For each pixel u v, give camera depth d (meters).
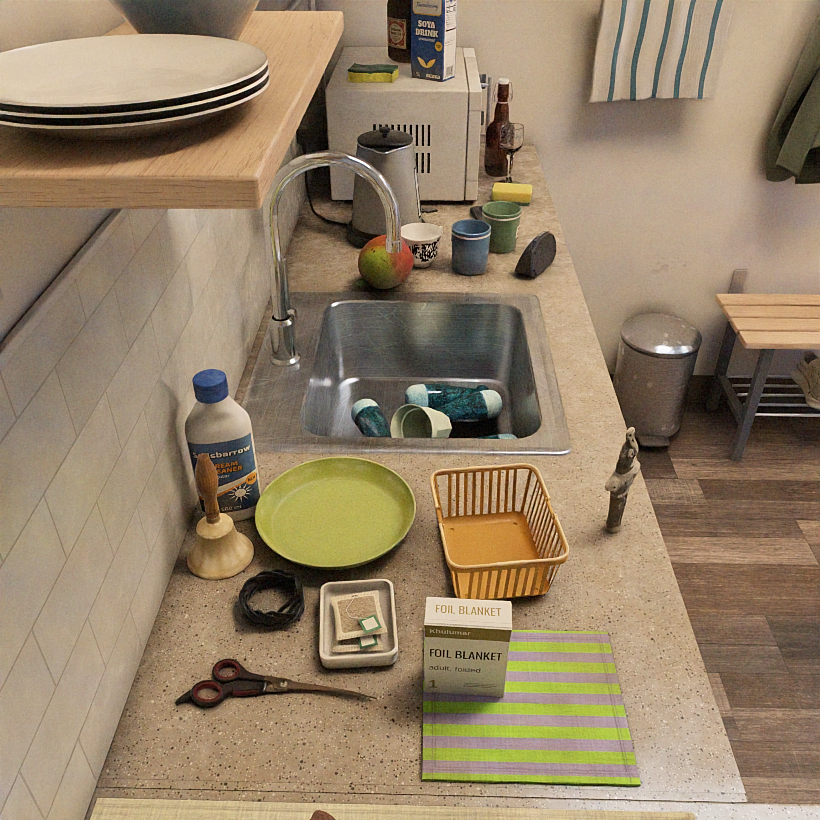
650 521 1.052
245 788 0.759
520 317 1.511
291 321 1.329
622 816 0.735
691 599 2.118
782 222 2.472
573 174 2.402
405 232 1.677
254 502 1.046
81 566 0.721
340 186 1.933
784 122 2.244
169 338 0.959
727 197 2.431
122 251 0.808
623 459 0.963
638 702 0.832
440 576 0.975
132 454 0.843
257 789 0.758
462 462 1.153
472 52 2.121
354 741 0.798
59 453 0.675
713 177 2.396
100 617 0.765
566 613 0.928
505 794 0.753
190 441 0.972
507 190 1.947
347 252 1.738
